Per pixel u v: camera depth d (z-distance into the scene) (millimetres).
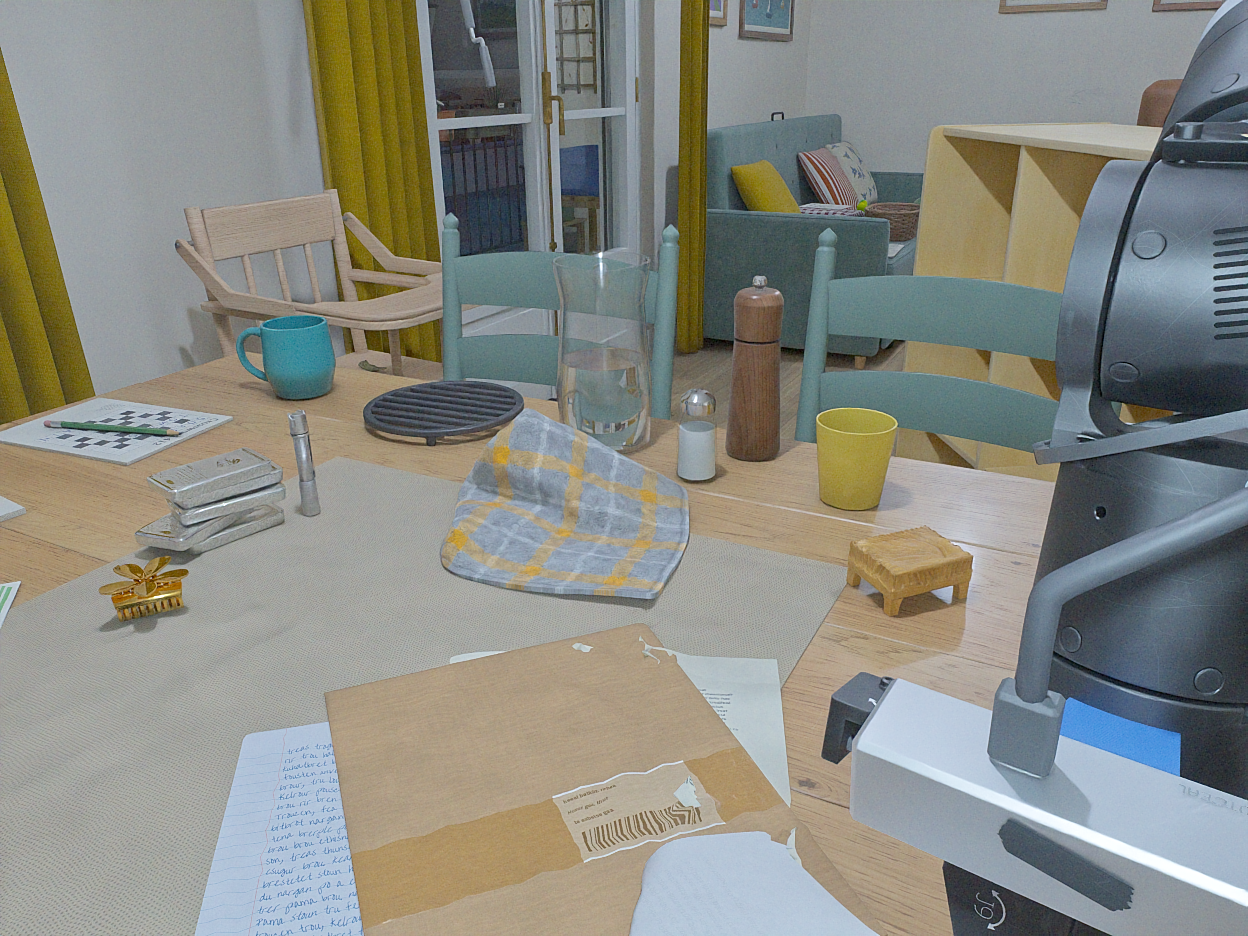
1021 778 187
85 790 510
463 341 1413
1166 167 211
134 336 1957
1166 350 206
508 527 765
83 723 564
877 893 439
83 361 1665
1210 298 197
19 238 1576
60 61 1731
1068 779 186
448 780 506
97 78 1796
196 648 637
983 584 704
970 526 794
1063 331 217
